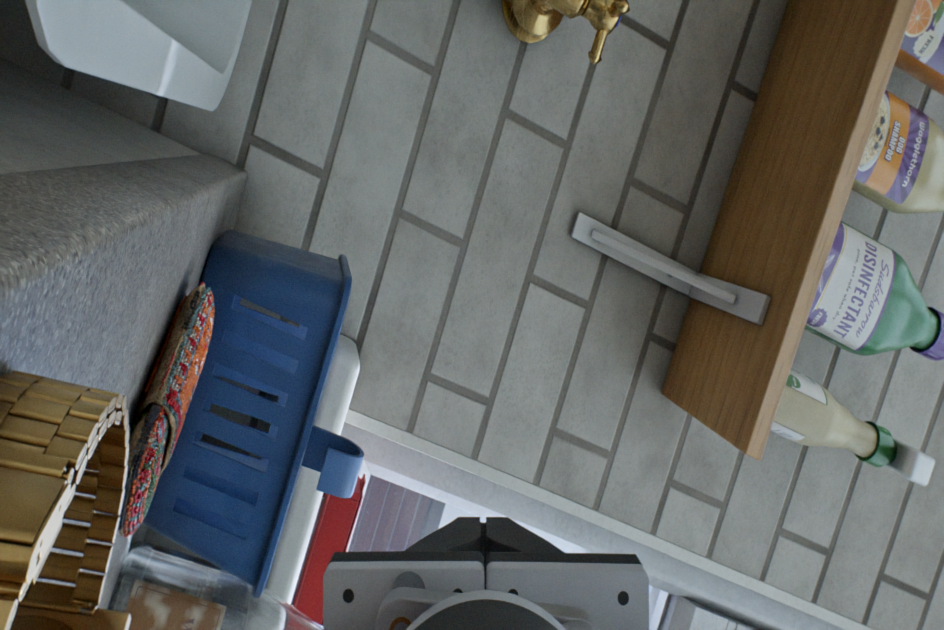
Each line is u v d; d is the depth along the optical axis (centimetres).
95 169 30.8
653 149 76.2
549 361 76.6
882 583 89.1
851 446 73.9
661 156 76.5
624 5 60.8
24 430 14.8
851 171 63.1
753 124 76.7
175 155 53.0
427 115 70.7
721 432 68.0
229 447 70.5
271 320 63.8
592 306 76.9
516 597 16.4
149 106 65.4
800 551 86.1
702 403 71.9
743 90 77.5
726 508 83.3
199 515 58.0
